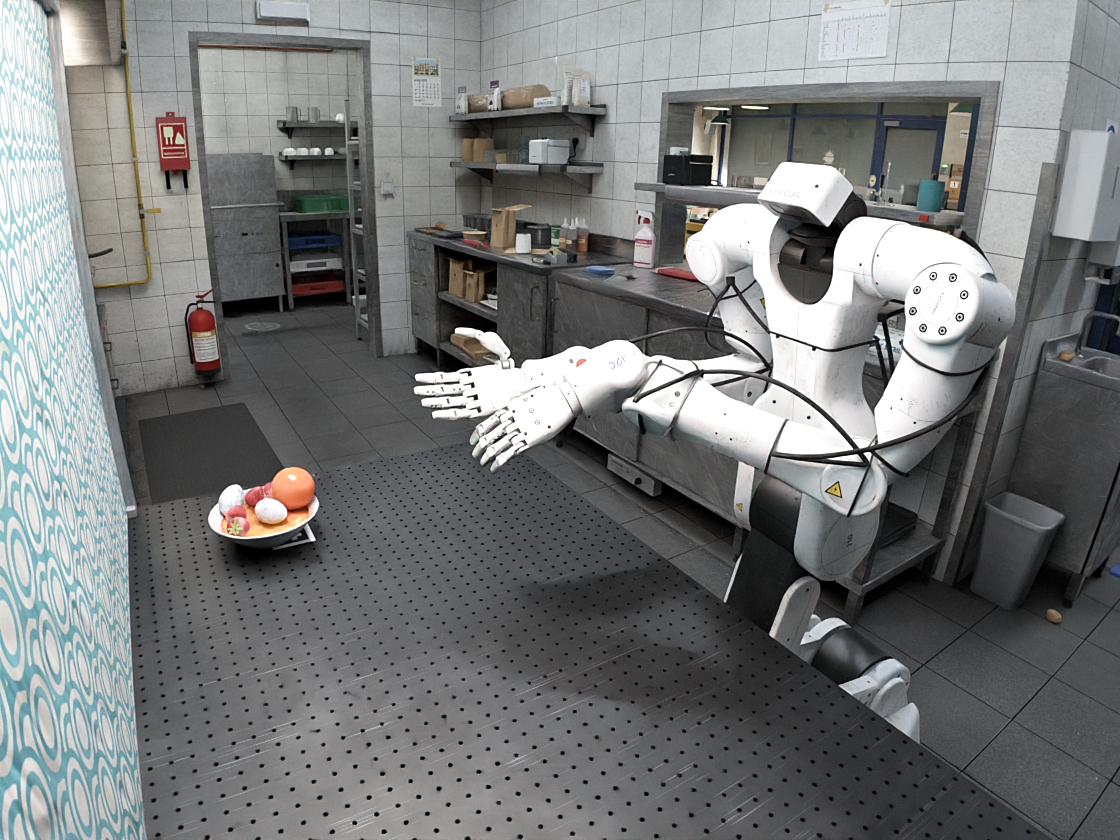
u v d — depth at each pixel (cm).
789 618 110.1
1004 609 222.0
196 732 78.9
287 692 86.8
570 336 316.1
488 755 78.9
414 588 110.3
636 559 120.4
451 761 77.8
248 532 117.2
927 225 213.9
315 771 75.1
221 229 566.0
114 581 90.8
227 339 527.4
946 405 78.3
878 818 70.5
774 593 109.6
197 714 81.7
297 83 619.1
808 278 93.7
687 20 294.4
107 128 350.5
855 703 87.2
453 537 125.7
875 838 67.5
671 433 97.5
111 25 237.2
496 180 467.5
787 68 256.0
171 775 72.4
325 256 632.3
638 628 102.4
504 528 129.3
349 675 90.6
